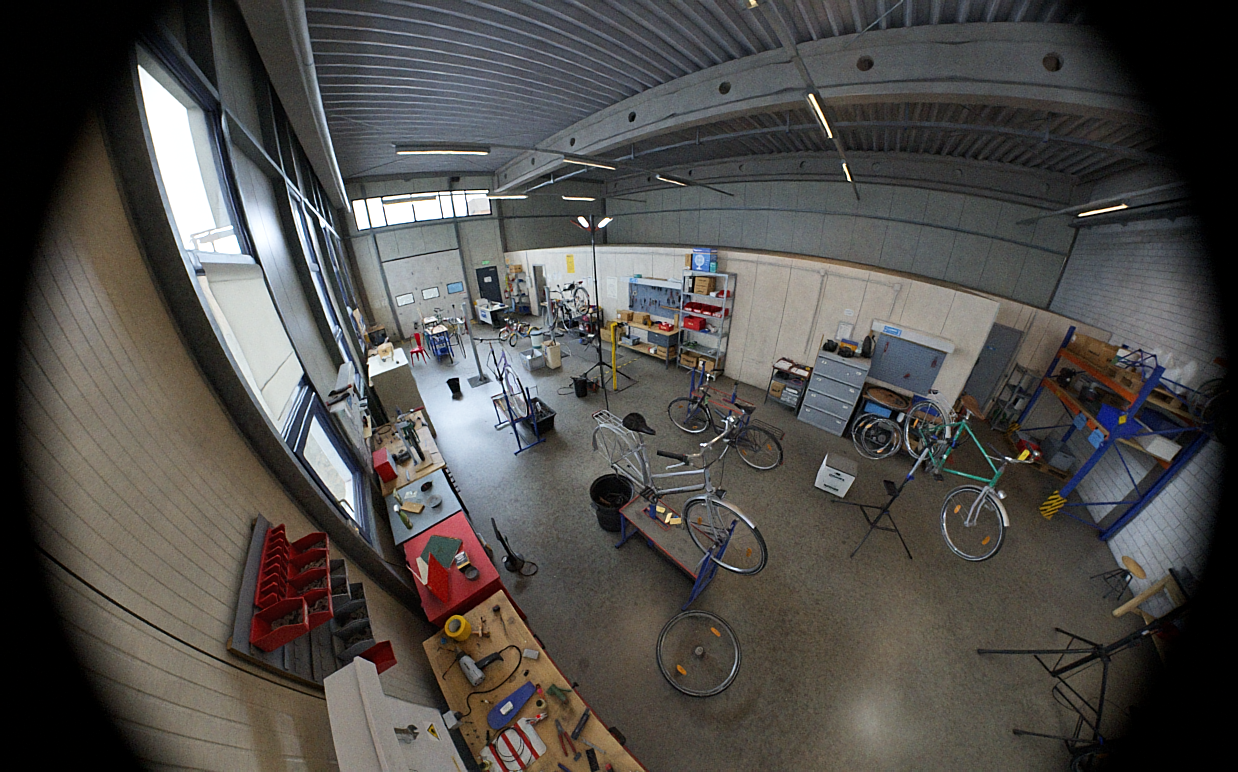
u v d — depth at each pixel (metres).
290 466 0.994
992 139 2.923
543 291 12.148
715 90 3.628
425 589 1.532
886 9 1.435
